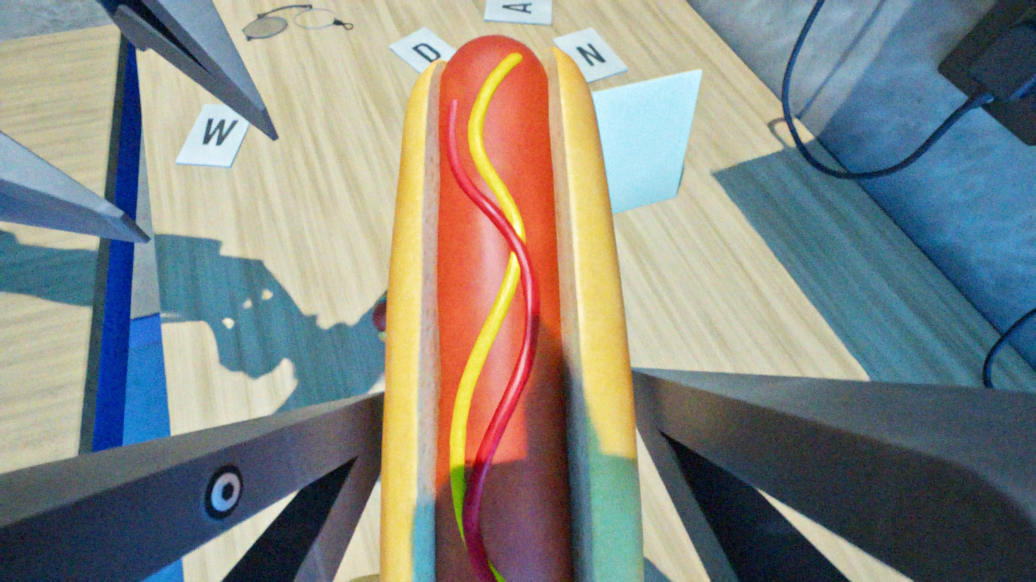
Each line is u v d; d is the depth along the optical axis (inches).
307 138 17.89
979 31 12.68
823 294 15.27
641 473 12.66
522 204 3.58
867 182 17.23
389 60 20.00
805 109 18.57
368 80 19.41
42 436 13.45
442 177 3.87
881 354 14.36
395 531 3.21
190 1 3.98
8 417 13.67
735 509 2.70
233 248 15.61
